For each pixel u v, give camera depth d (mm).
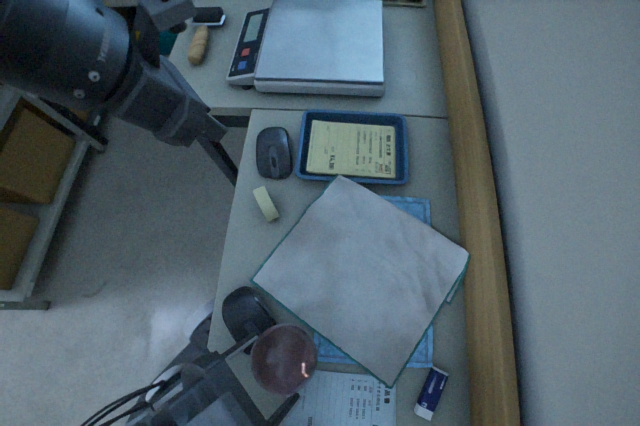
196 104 255
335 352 385
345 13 558
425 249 430
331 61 511
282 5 569
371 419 356
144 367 1128
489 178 379
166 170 1445
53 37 158
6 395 1083
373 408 361
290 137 508
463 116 449
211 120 303
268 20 554
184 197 1392
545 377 100
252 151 499
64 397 1084
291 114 526
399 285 414
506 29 140
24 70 159
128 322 1189
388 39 593
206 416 176
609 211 80
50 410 1066
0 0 135
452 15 506
